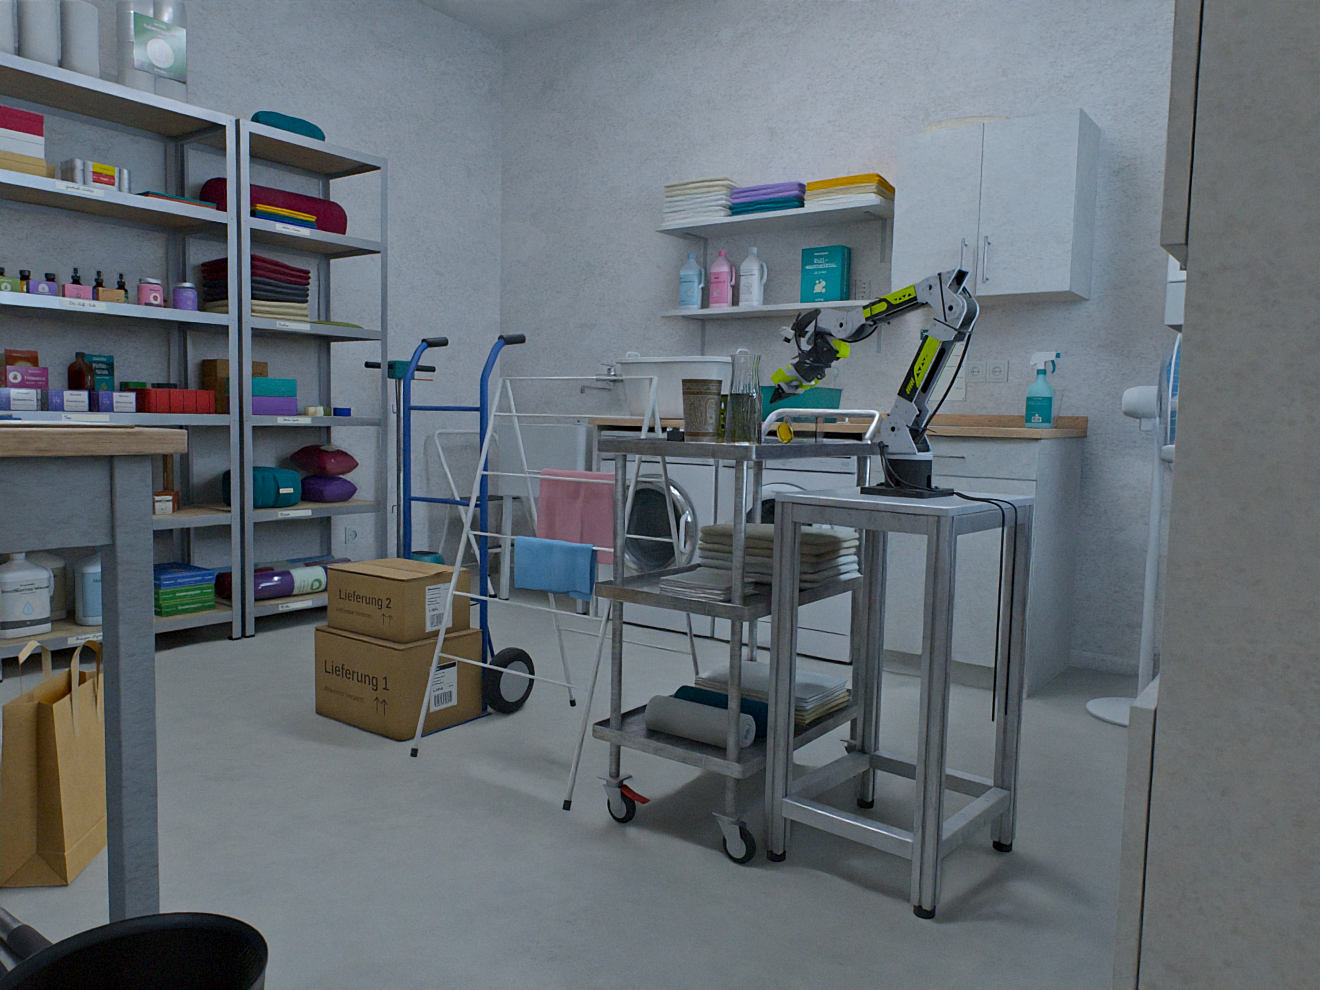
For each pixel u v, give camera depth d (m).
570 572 2.404
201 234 4.005
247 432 3.753
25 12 3.133
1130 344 3.511
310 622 4.120
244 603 3.801
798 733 2.192
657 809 2.242
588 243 5.006
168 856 1.951
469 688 2.838
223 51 4.048
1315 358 0.689
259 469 3.967
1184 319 0.736
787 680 1.954
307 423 3.964
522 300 5.306
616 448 2.076
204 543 4.125
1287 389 0.699
